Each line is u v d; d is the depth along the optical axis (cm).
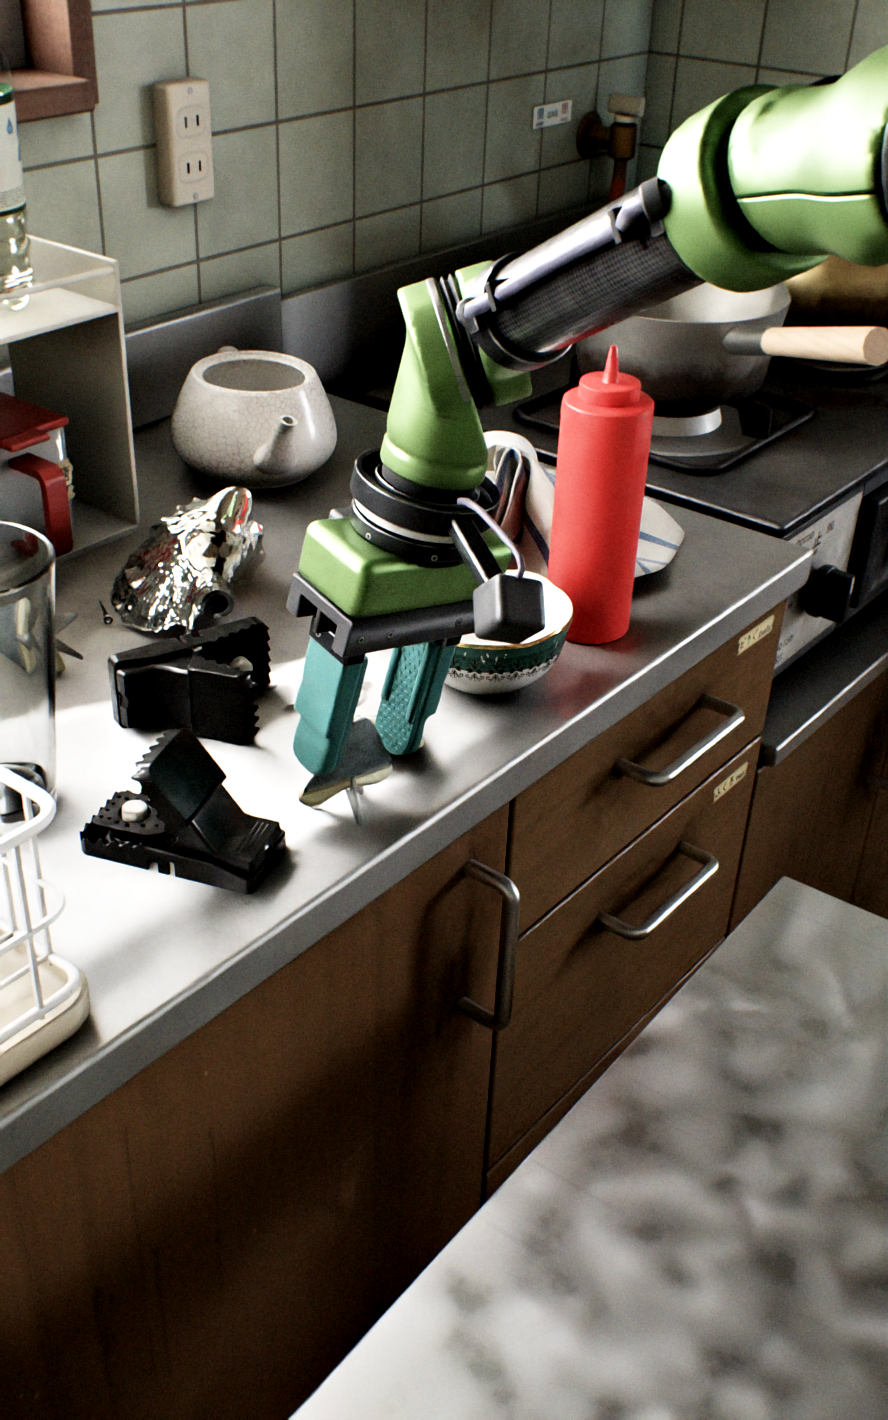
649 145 171.2
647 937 113.8
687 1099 75.1
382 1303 99.9
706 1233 68.1
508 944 86.3
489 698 89.6
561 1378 61.7
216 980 68.7
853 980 82.9
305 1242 87.7
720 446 124.6
